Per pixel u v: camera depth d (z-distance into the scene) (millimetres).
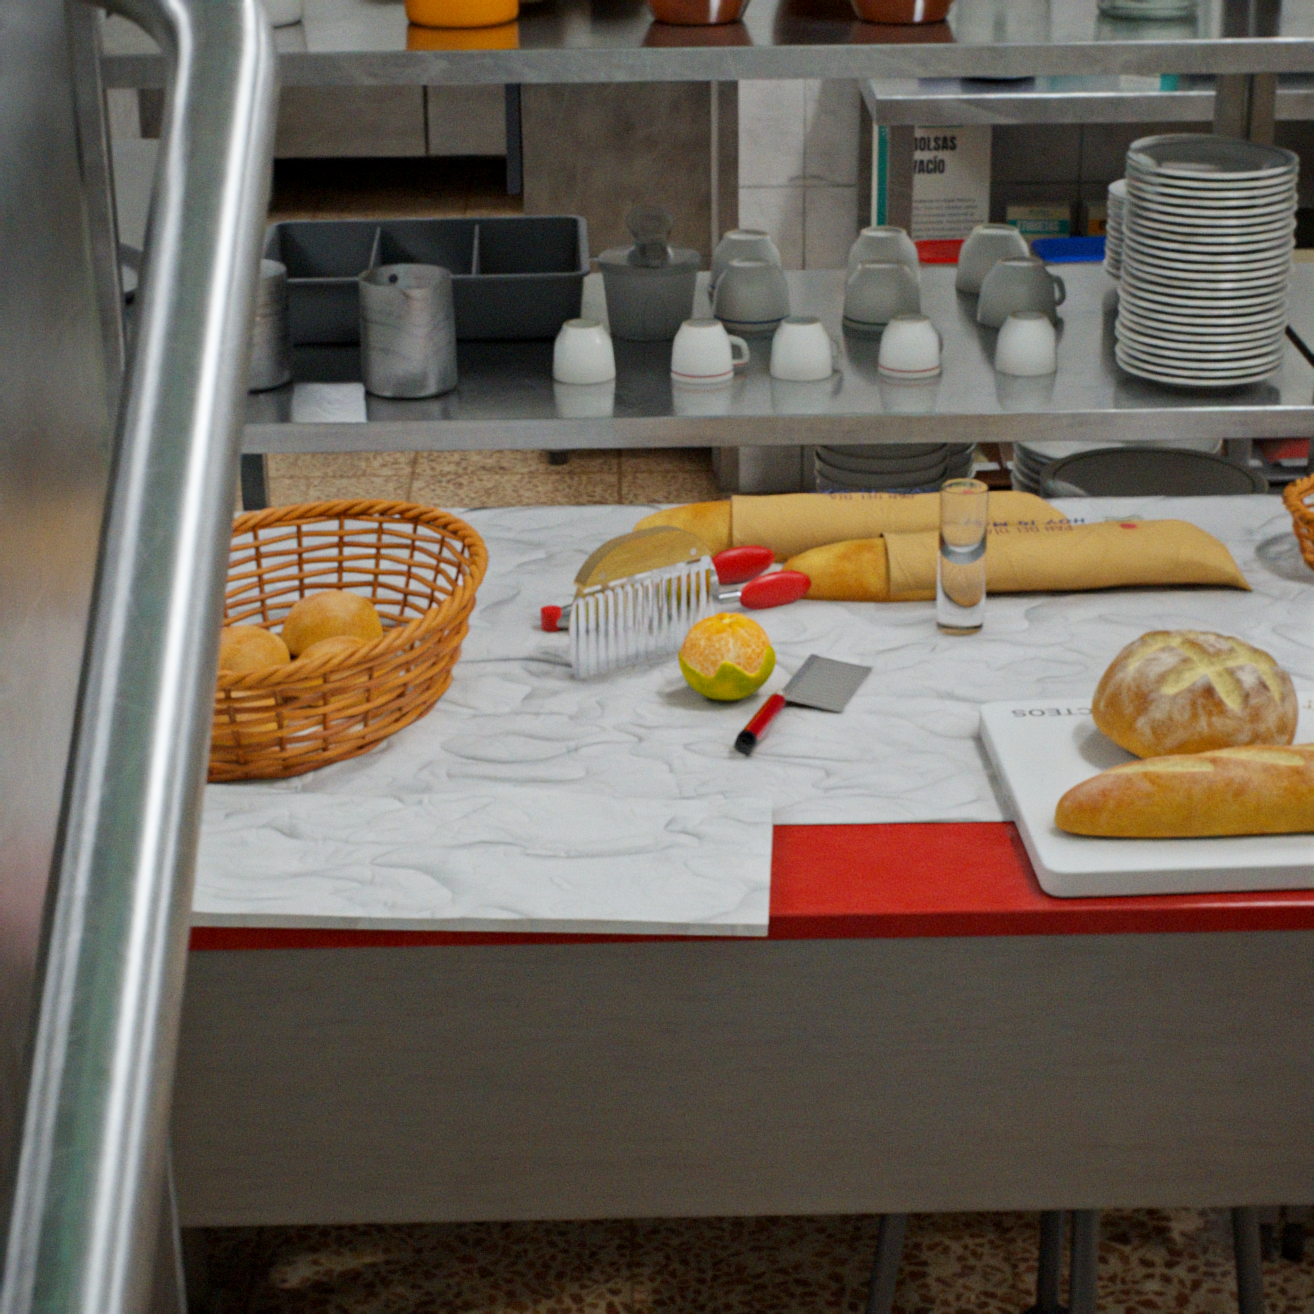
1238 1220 2258
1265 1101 1925
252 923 1846
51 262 573
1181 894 1880
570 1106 1915
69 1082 439
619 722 2151
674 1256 2993
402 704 2097
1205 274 2599
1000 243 2995
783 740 2119
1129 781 1903
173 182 583
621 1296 2927
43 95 568
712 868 1895
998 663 2256
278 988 1877
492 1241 3023
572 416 2616
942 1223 3046
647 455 5537
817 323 2712
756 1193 1944
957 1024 1897
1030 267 2868
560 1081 1908
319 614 2229
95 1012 448
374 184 7805
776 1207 1949
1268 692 1989
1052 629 2323
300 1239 3030
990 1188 1947
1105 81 4487
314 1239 3030
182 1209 1940
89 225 615
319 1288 2946
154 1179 438
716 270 3003
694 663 2163
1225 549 2401
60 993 451
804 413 2617
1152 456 2882
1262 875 1876
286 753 2039
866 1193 1946
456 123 7358
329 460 5528
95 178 2516
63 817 479
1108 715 2011
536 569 2467
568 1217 1950
